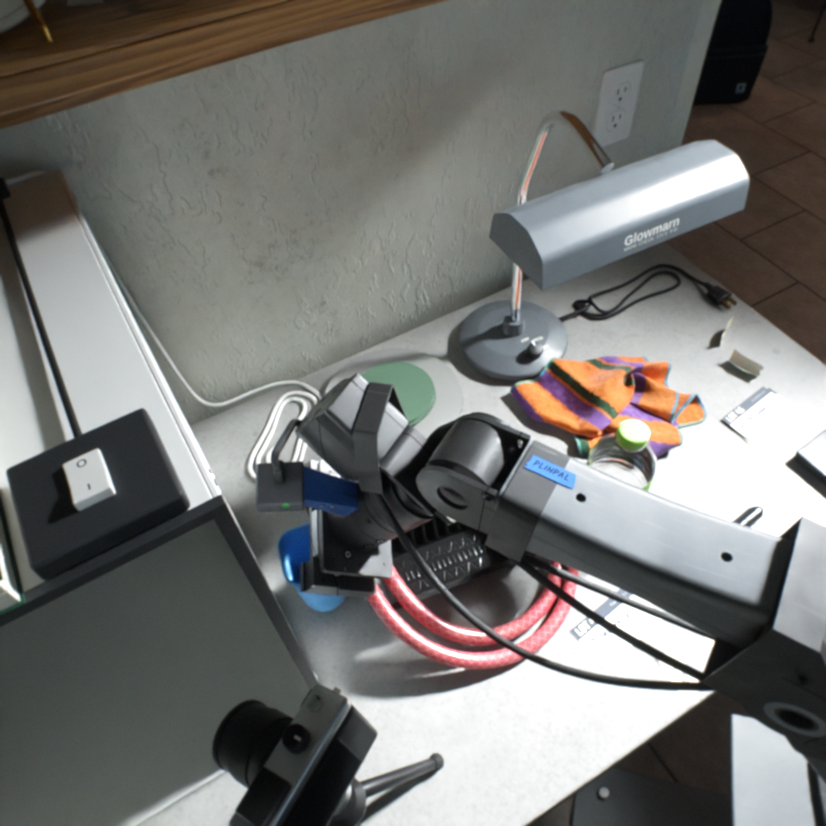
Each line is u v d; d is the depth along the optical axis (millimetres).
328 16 462
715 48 2638
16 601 320
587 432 843
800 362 923
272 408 912
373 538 556
